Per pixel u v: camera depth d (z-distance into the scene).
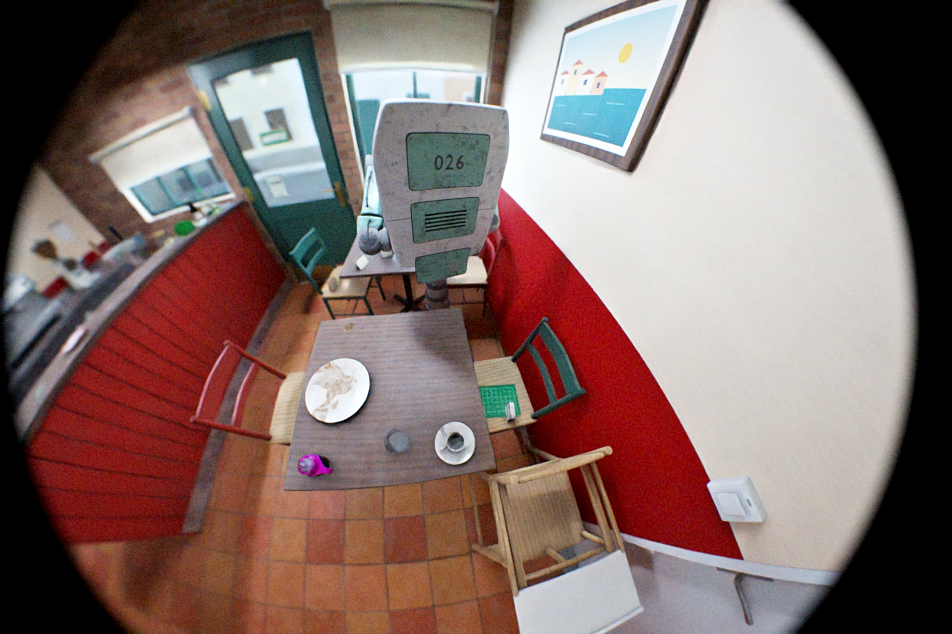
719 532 0.243
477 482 1.135
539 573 0.429
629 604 0.328
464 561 0.857
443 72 0.988
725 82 0.182
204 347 1.044
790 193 0.156
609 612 0.323
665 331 0.433
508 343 1.612
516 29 0.768
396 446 0.633
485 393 1.058
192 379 0.928
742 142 0.200
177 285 0.862
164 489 0.595
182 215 1.225
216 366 0.634
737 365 0.271
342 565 0.784
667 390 0.427
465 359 0.866
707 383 0.330
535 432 1.208
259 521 0.834
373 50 0.828
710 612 0.222
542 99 0.752
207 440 0.949
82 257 0.809
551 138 0.733
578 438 0.795
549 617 0.334
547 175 0.854
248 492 0.919
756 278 0.232
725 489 0.244
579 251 0.734
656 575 0.413
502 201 1.444
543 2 0.516
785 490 0.158
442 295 1.117
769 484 0.185
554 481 0.718
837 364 0.119
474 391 0.778
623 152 0.442
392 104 0.361
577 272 0.762
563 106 0.613
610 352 0.626
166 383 0.756
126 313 0.569
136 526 0.394
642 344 0.503
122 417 0.494
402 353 0.865
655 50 0.257
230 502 0.854
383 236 0.753
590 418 0.725
